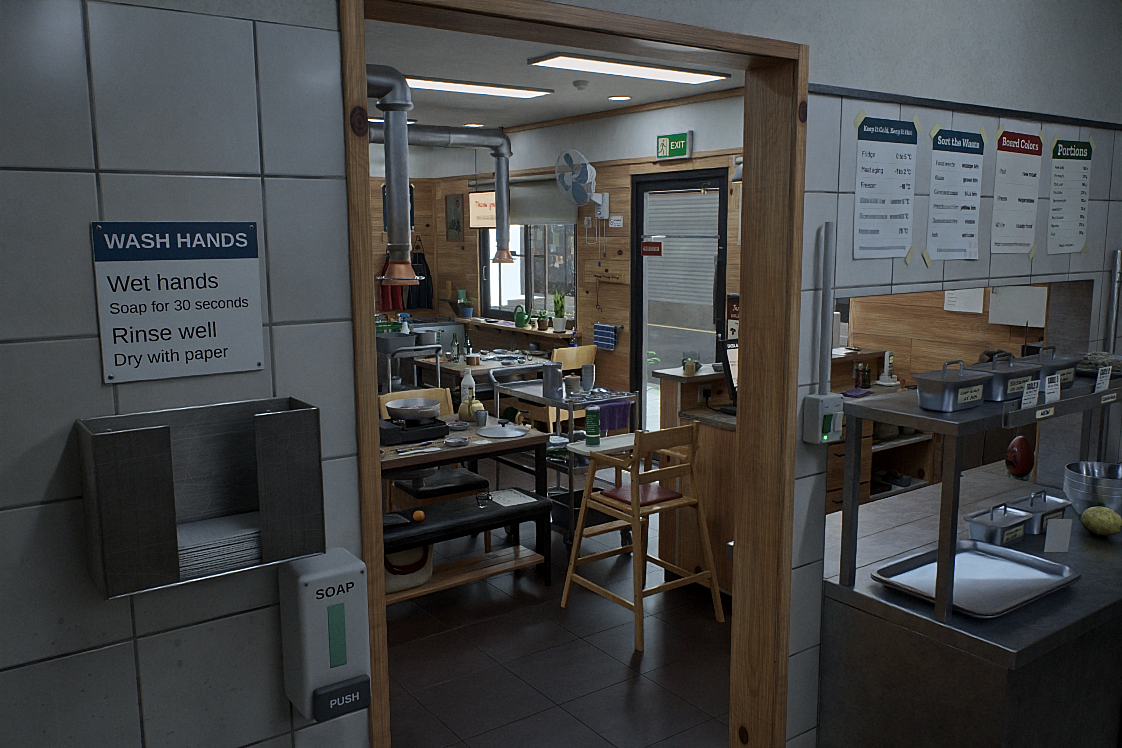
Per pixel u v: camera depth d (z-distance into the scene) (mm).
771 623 1979
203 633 1256
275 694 1328
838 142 1900
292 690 1291
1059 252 2478
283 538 1190
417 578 4144
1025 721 1818
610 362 7147
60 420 1123
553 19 1449
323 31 1252
